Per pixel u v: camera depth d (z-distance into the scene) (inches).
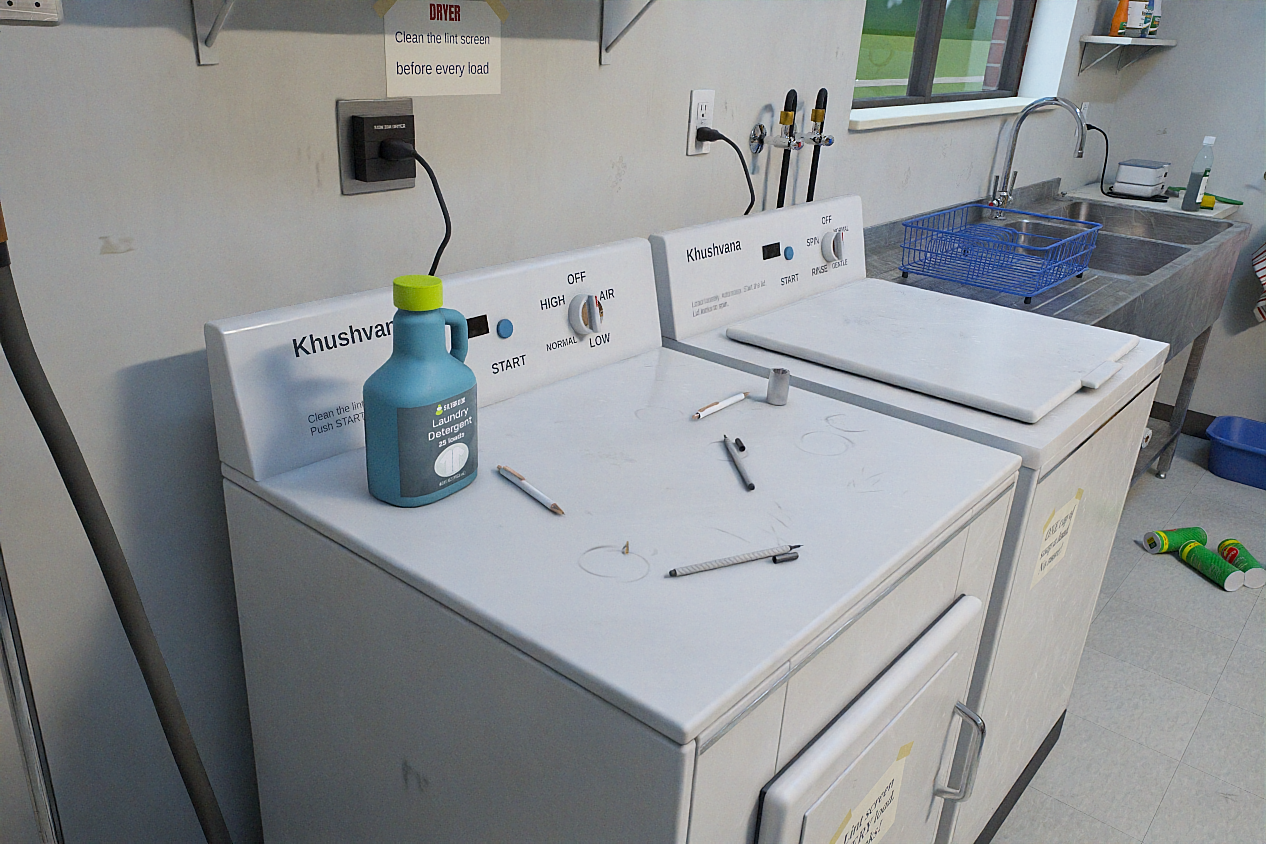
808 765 37.28
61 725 47.15
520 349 54.97
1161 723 88.95
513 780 36.90
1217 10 137.71
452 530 40.58
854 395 58.24
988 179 118.40
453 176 55.62
